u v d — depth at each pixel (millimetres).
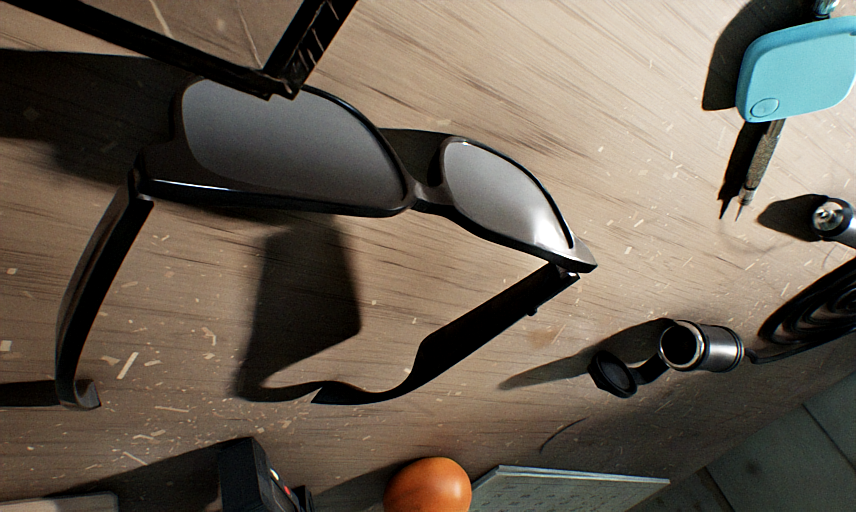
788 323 465
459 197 194
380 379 319
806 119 286
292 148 164
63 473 279
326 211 160
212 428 296
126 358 240
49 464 270
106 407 257
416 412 361
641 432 538
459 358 266
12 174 171
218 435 302
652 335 400
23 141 166
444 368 271
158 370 251
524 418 425
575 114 231
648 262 330
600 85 225
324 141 173
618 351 400
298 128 170
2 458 256
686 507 871
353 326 277
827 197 348
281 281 239
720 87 249
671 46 224
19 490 276
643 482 641
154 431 281
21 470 266
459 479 398
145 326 231
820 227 338
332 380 303
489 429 417
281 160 160
